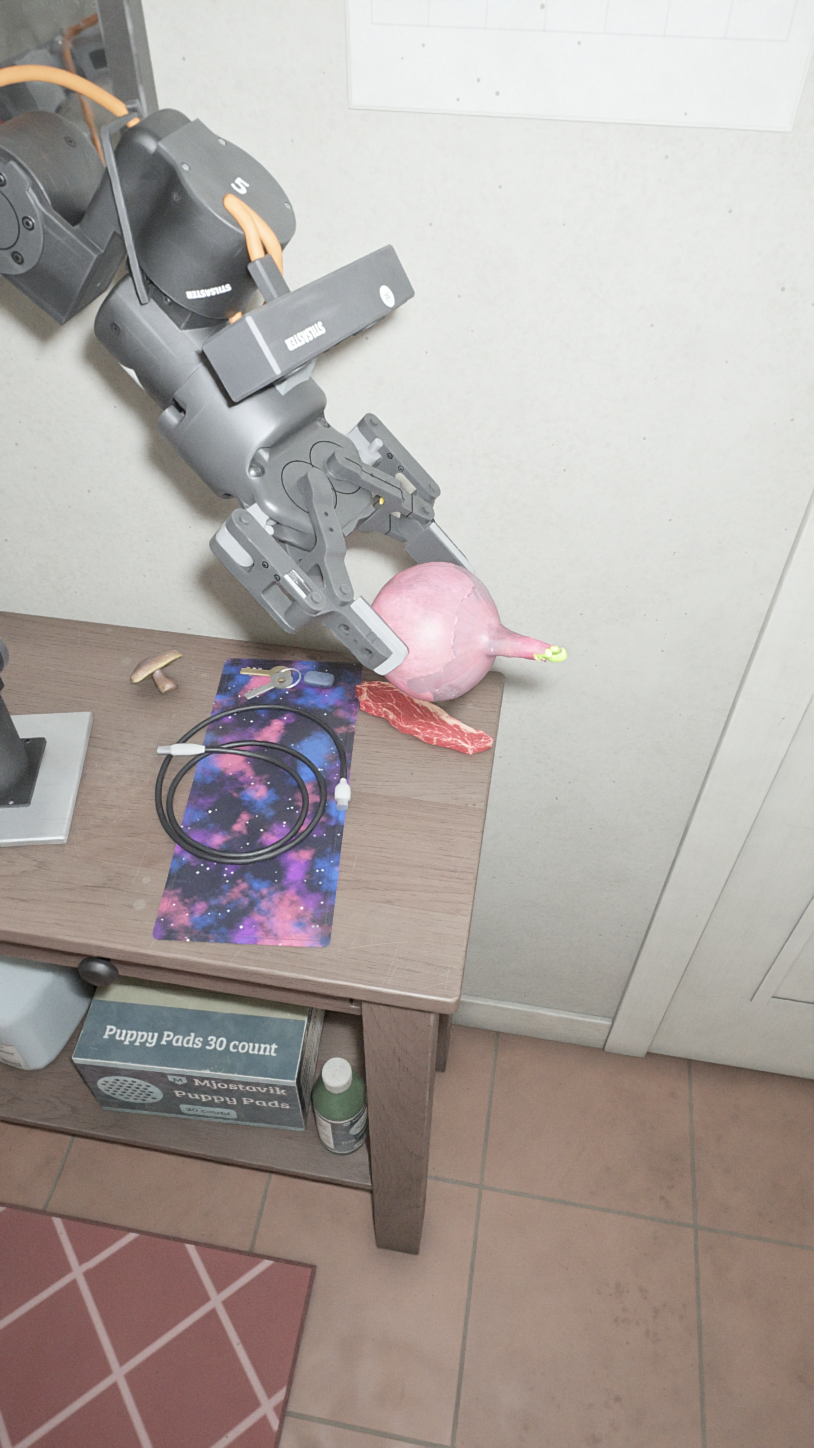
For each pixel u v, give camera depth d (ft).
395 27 1.848
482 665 1.539
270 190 1.342
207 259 1.290
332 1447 3.707
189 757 2.750
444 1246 4.205
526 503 2.601
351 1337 3.963
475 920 4.224
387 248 1.427
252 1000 3.761
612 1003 4.556
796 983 4.092
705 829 3.403
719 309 2.140
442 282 2.204
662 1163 4.456
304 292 1.258
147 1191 4.359
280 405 1.408
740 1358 3.918
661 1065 4.787
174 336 1.401
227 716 2.861
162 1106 3.871
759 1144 4.519
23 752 2.617
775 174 1.929
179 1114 3.920
